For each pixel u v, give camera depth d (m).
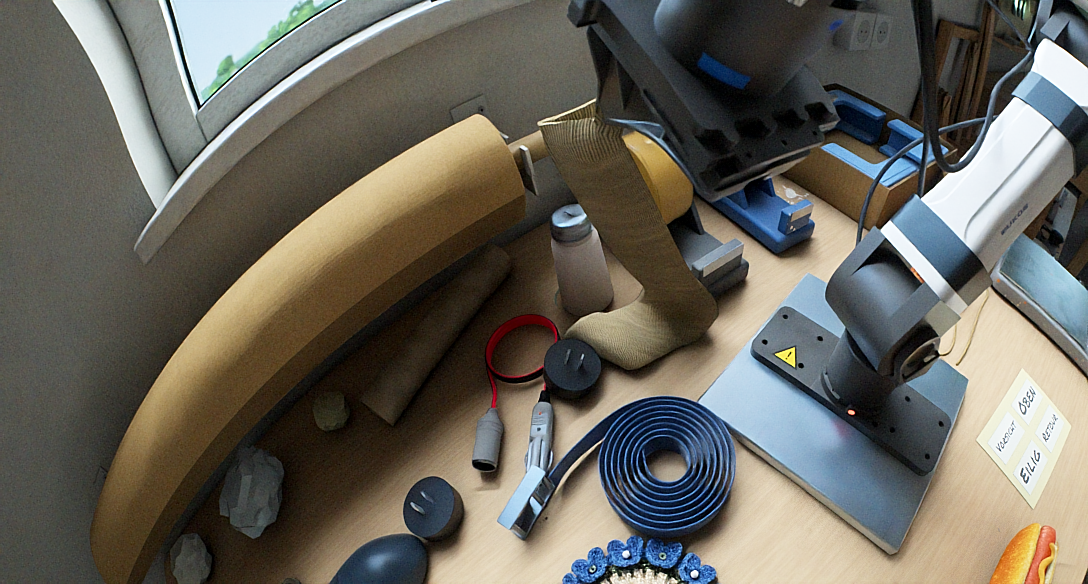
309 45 0.212
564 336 0.395
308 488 0.353
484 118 0.265
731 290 0.437
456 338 0.415
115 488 0.143
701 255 0.426
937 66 0.745
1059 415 0.360
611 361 0.385
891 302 0.230
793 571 0.313
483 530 0.334
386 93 0.266
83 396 0.117
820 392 0.352
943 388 0.363
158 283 0.184
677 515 0.311
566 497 0.345
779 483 0.344
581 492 0.346
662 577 0.313
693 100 0.115
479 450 0.337
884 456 0.335
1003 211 0.169
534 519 0.334
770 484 0.344
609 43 0.129
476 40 0.283
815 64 0.581
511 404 0.385
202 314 0.250
